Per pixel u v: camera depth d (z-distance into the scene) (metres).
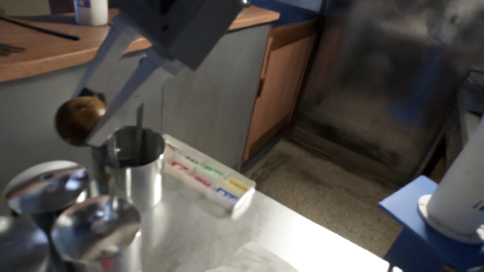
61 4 2.405
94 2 0.722
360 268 0.559
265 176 1.980
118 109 0.285
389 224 1.781
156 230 0.562
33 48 0.574
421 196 0.706
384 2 1.743
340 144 2.249
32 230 0.363
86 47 0.619
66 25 0.725
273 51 1.532
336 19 1.929
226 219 0.610
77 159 0.740
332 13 1.928
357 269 0.556
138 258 0.458
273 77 1.681
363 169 2.221
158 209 0.605
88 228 0.413
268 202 0.670
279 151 2.253
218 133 1.348
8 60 0.513
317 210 1.791
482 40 1.579
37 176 0.478
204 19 0.261
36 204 0.435
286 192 1.882
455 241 0.600
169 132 1.026
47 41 0.617
